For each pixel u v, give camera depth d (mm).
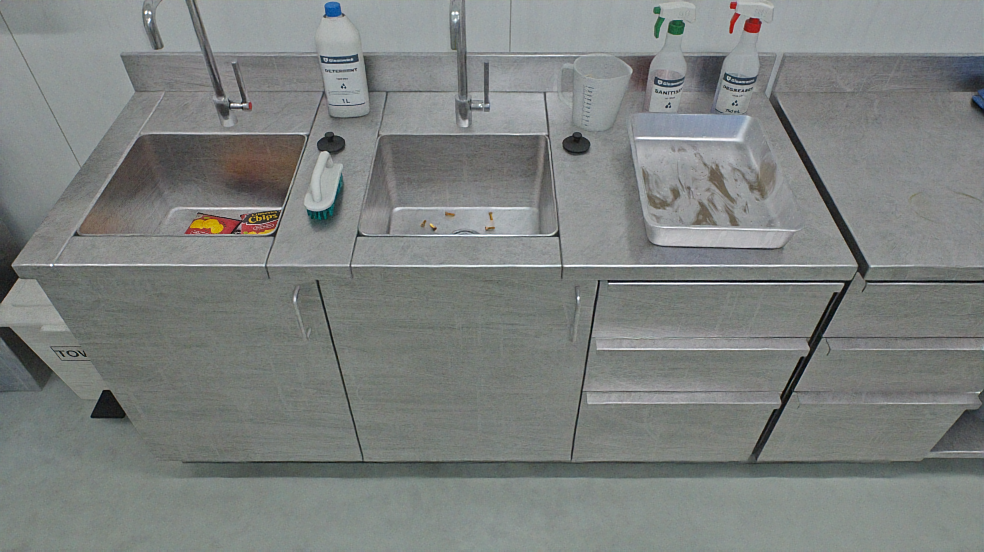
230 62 1676
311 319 1440
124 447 2030
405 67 1685
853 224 1371
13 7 1599
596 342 1475
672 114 1540
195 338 1484
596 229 1360
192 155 1637
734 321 1443
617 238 1341
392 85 1719
